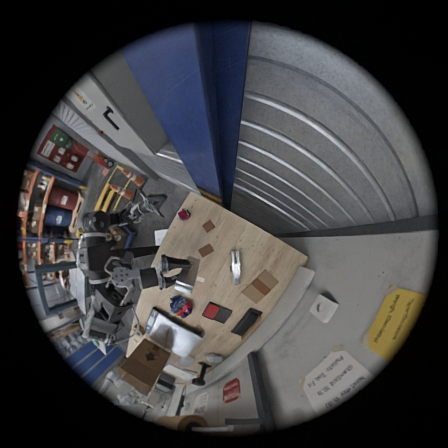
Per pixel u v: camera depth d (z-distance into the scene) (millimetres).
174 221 541
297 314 370
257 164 396
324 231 499
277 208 659
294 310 404
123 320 1239
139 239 1419
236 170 506
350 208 261
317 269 428
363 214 226
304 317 325
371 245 196
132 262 239
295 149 234
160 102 106
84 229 217
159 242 942
